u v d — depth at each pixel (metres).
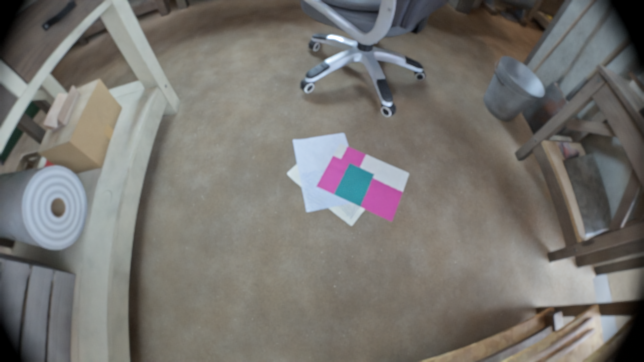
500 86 0.917
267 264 0.744
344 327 0.662
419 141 0.961
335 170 0.889
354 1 0.623
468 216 0.821
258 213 0.816
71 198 0.513
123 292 0.556
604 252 0.556
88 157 0.587
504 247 0.763
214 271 0.725
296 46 1.229
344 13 0.665
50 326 0.338
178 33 1.365
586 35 0.597
